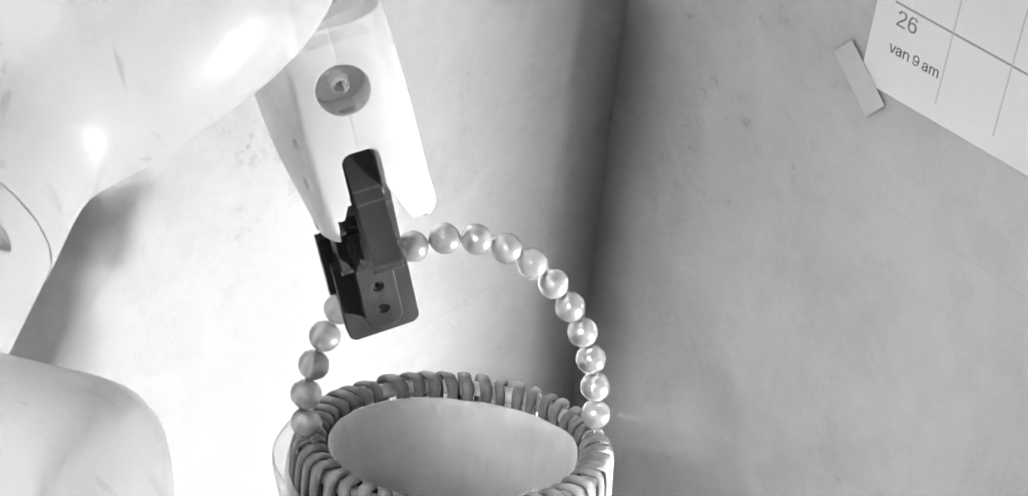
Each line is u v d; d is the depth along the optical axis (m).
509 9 1.233
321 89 0.840
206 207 1.135
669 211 1.353
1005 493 1.255
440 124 1.239
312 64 0.823
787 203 1.284
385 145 0.853
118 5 0.625
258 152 1.142
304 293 1.226
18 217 0.613
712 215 1.329
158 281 1.136
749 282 1.330
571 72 1.303
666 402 1.424
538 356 1.430
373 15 0.825
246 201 1.154
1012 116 1.149
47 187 0.624
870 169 1.231
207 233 1.145
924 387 1.266
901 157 1.212
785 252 1.300
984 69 1.150
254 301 1.199
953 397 1.254
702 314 1.369
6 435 0.549
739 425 1.385
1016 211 1.173
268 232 1.179
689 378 1.400
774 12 1.234
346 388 1.031
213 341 1.191
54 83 0.623
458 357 1.365
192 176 1.116
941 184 1.200
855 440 1.320
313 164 0.847
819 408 1.331
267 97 0.854
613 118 1.356
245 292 1.190
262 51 0.665
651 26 1.303
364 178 0.863
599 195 1.389
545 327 1.419
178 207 1.120
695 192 1.332
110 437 0.565
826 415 1.329
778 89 1.254
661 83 1.316
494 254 0.961
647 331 1.410
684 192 1.338
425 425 1.057
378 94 0.839
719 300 1.354
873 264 1.256
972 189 1.187
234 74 0.661
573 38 1.288
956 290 1.222
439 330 1.336
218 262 1.162
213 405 1.217
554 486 0.971
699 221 1.339
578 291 1.426
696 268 1.357
